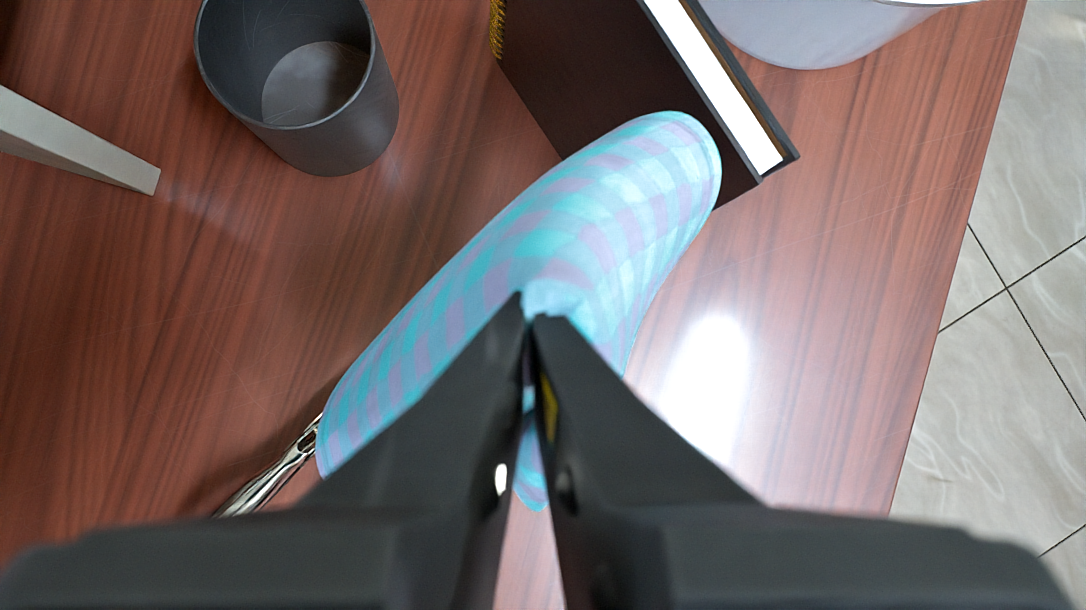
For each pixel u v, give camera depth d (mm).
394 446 83
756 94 236
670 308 450
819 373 456
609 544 71
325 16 400
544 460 112
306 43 432
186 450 428
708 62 239
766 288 455
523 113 446
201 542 51
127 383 427
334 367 435
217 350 431
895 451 458
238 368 431
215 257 431
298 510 67
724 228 453
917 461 1237
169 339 429
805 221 457
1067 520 1254
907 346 460
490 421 88
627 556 64
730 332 452
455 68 444
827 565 50
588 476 78
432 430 85
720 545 51
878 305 459
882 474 457
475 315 145
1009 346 1253
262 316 433
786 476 453
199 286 431
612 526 69
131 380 427
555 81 362
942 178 464
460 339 153
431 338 170
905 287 461
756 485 452
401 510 67
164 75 432
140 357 427
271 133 347
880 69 463
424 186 441
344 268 437
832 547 51
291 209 435
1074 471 1256
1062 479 1255
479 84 445
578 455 83
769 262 455
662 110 268
